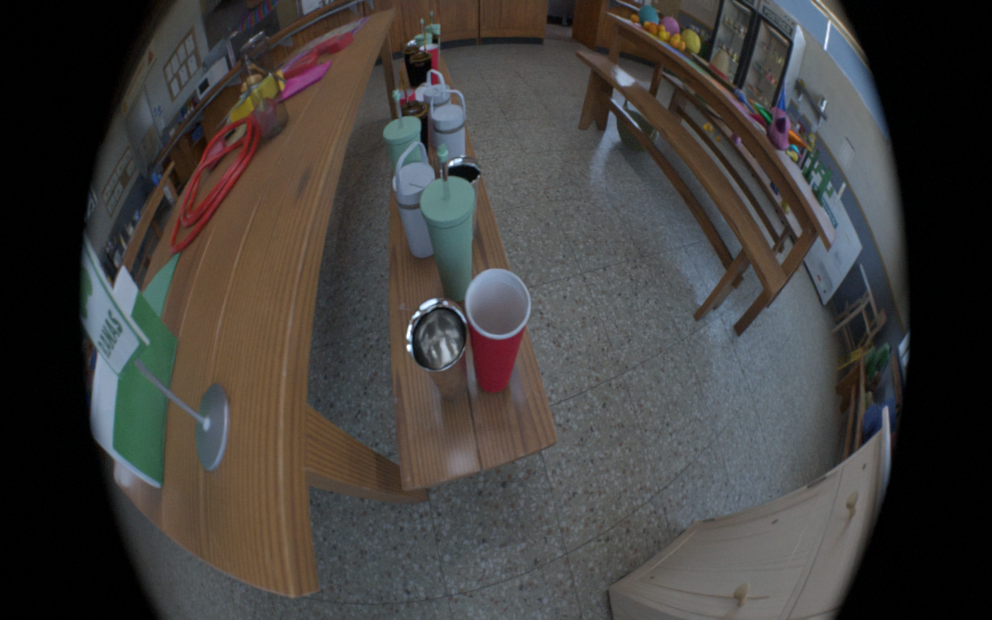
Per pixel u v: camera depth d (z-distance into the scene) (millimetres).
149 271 199
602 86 1569
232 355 150
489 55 2680
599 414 876
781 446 707
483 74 2309
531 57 2709
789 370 903
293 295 181
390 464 480
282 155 298
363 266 1149
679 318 1066
